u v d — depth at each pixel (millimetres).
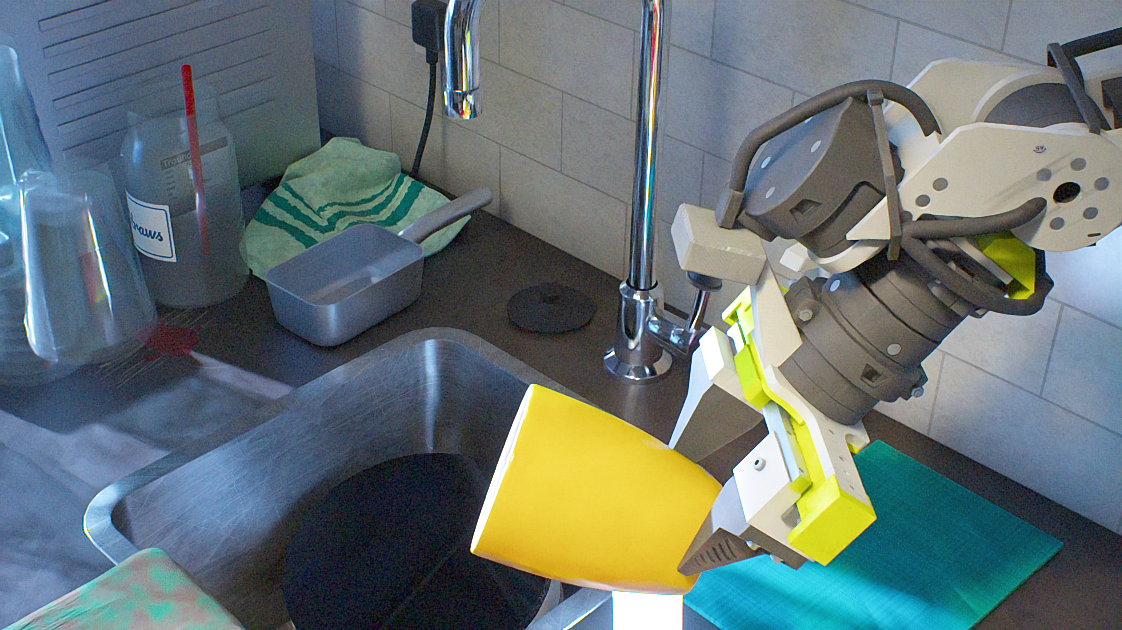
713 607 897
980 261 625
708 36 1052
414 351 1141
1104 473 954
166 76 1193
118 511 977
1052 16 854
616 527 676
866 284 646
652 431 1052
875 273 636
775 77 1022
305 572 1052
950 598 906
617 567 684
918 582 917
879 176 605
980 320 978
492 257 1254
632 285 1075
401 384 1145
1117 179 584
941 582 918
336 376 1100
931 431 1047
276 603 1133
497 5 1202
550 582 1034
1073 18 845
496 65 1232
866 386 643
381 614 1018
